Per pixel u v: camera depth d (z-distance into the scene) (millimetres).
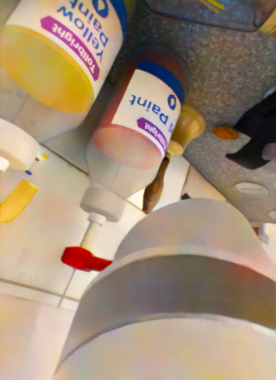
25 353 309
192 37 286
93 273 359
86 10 216
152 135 271
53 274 322
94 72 225
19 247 297
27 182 127
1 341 294
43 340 322
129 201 406
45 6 205
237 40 273
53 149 327
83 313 75
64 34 204
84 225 352
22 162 202
